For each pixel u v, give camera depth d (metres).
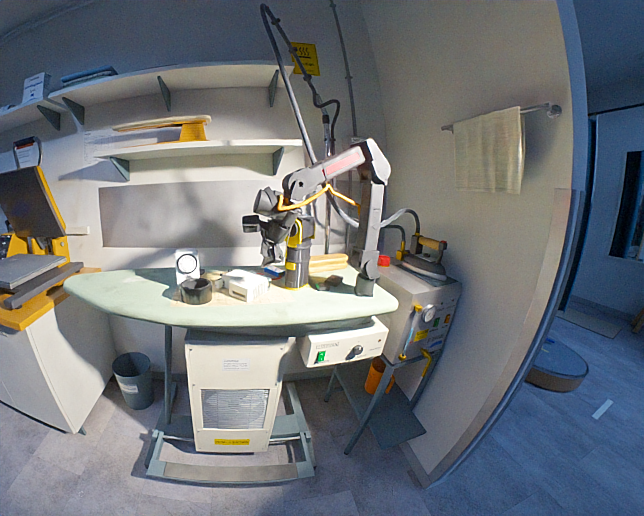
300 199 0.533
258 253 1.163
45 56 1.091
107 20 1.028
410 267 0.693
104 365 1.175
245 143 0.863
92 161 1.168
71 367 0.879
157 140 1.122
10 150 1.212
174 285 0.772
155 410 1.087
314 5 0.908
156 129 1.113
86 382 0.968
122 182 1.172
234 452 0.809
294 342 1.225
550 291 0.191
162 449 0.829
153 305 0.631
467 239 0.514
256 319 0.553
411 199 0.847
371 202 0.536
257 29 0.976
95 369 1.074
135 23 1.022
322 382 1.199
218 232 1.162
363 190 0.569
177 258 0.724
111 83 0.897
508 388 0.239
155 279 0.827
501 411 0.252
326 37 0.941
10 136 1.197
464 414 0.351
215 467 0.639
